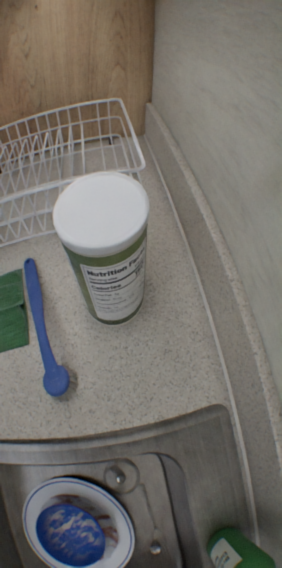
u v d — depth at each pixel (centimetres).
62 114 51.3
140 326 37.0
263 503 20.9
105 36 36.4
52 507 31.7
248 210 25.2
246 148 22.4
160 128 46.5
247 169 23.4
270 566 10.3
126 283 27.7
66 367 33.1
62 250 43.3
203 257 37.1
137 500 38.1
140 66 44.8
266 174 20.2
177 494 31.5
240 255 29.1
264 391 22.9
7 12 22.9
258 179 21.8
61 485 37.4
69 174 53.8
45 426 29.6
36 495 35.5
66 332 36.3
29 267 39.8
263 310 25.3
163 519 35.8
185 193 40.0
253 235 25.2
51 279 40.5
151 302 38.8
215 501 24.4
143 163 35.7
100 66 42.9
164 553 31.4
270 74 14.2
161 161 51.0
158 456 42.5
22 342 34.9
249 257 26.9
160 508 37.1
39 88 43.2
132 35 37.2
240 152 23.8
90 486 37.5
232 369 31.2
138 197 24.0
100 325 36.9
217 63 21.6
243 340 27.3
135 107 54.6
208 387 32.7
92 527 33.2
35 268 40.2
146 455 42.8
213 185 32.9
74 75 43.2
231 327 30.4
